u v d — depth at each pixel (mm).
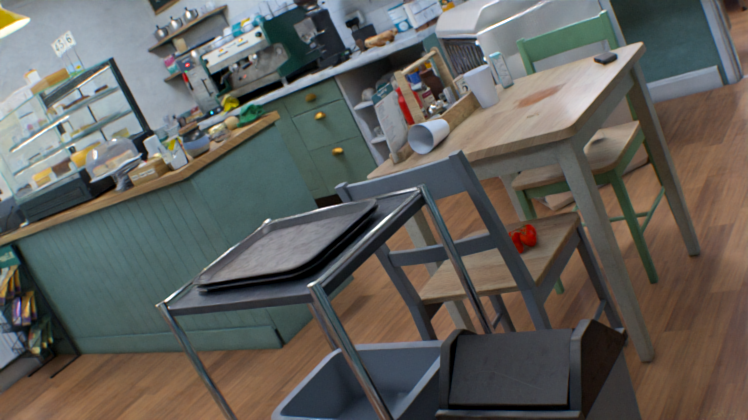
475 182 1691
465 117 2386
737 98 3626
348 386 1992
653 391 1938
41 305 4815
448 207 4142
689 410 1799
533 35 3171
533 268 1893
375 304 3362
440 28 3724
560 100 2069
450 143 2183
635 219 2379
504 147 1934
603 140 2542
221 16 5689
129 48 5989
